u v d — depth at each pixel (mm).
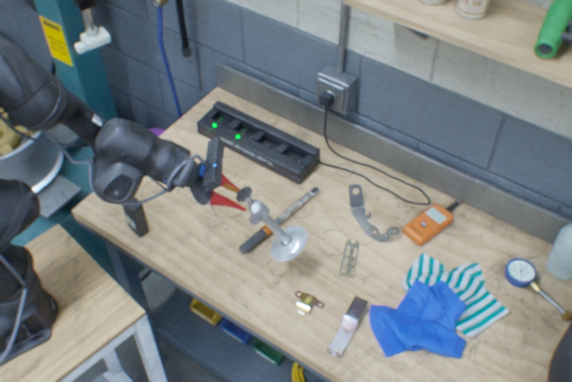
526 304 1616
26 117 1223
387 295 1633
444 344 1526
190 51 2083
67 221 2199
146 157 1338
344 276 1669
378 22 1656
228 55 2084
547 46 1238
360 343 1545
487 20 1344
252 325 1589
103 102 2398
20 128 2145
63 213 2201
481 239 1749
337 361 1515
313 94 1966
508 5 1381
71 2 2077
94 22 1919
